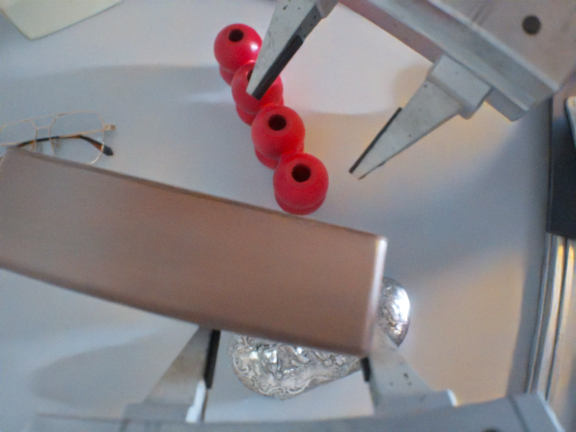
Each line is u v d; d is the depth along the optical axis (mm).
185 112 347
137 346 299
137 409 105
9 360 295
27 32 351
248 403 288
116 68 360
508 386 287
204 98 350
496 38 109
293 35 150
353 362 272
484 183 328
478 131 340
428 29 131
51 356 297
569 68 103
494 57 118
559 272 288
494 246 315
